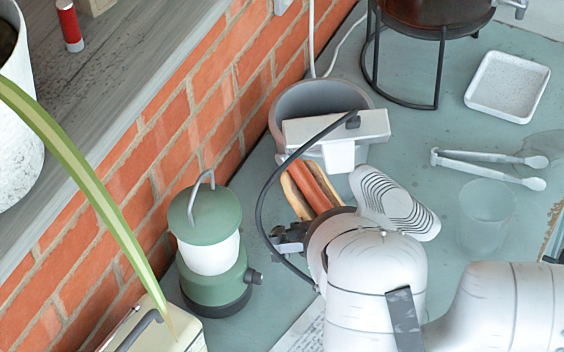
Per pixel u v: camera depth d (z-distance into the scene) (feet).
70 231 3.704
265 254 4.639
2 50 2.187
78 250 3.810
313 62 5.062
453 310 2.307
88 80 2.602
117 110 2.529
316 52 5.436
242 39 4.496
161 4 2.779
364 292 2.213
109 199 1.398
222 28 4.265
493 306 2.203
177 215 4.019
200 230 3.970
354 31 5.561
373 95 5.245
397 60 5.402
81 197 3.691
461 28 4.833
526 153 4.949
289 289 4.512
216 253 4.085
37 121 1.509
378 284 2.203
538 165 4.869
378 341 2.217
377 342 2.217
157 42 2.681
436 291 4.467
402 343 2.210
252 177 4.933
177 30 2.707
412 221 2.803
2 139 2.157
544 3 5.743
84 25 2.740
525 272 2.248
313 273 2.738
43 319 3.748
